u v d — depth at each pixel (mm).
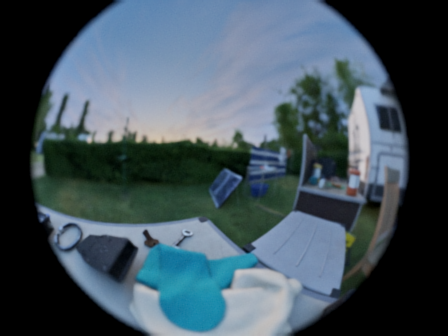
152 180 2079
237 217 1415
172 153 2301
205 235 191
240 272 84
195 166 2618
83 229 58
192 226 217
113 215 805
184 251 120
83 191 821
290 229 276
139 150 1781
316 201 438
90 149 1120
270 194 2392
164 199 1700
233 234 1030
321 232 206
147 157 1984
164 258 99
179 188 2235
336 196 326
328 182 636
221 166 3135
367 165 627
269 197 2189
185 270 91
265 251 197
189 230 196
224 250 151
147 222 961
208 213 1475
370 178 516
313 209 443
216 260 124
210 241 174
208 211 1538
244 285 65
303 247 174
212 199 2004
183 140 2464
